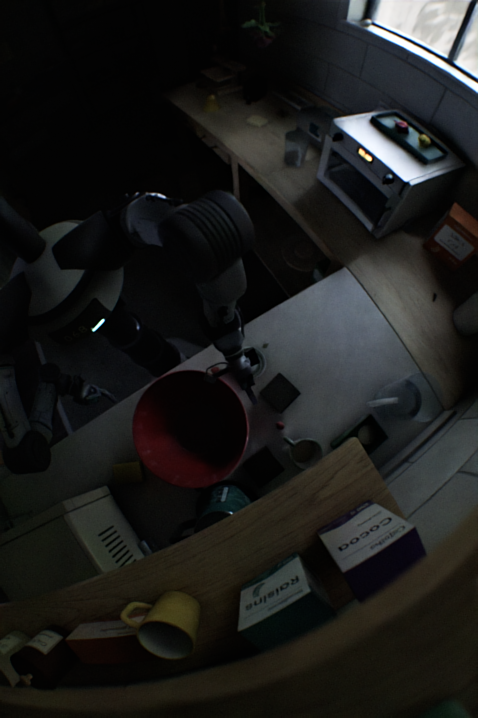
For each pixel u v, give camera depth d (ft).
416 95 2.269
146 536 2.422
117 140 7.729
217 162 6.568
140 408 2.284
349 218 3.194
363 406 2.684
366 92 2.857
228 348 1.671
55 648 0.822
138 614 1.074
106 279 1.477
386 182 2.309
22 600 1.065
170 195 5.914
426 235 3.147
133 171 7.233
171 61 6.355
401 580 0.302
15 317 1.286
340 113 3.530
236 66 3.488
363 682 0.212
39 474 2.556
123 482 2.456
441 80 1.814
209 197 0.907
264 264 5.825
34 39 3.910
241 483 2.487
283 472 2.563
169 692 0.235
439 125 2.341
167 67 6.549
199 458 2.557
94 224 1.324
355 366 2.777
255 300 6.128
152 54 6.853
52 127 7.586
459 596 0.241
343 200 3.170
